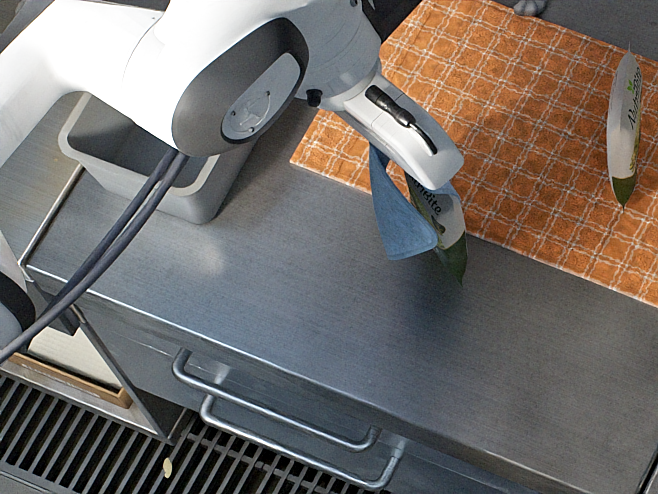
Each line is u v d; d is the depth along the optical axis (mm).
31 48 1259
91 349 2358
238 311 1733
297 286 1740
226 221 1766
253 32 1230
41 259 1757
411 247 1572
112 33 1241
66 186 1783
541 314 1724
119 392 2294
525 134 1786
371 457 1965
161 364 1977
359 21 1319
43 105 1286
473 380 1703
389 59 1817
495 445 1681
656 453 1676
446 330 1721
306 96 1356
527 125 1789
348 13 1307
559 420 1688
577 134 1785
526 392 1698
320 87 1343
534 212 1757
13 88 1252
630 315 1722
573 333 1717
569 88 1802
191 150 1255
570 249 1742
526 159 1777
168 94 1224
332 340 1720
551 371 1704
